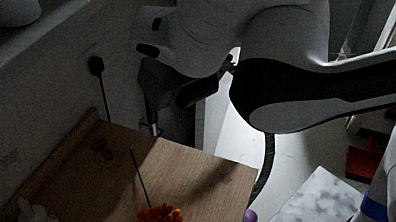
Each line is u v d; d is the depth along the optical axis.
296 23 0.335
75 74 0.807
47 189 0.773
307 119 0.326
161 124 1.480
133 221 0.720
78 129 0.853
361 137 2.111
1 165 0.664
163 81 0.463
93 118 0.903
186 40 0.392
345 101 0.306
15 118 0.665
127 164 0.826
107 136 0.890
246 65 0.333
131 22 0.991
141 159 0.838
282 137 2.100
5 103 0.631
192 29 0.368
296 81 0.301
